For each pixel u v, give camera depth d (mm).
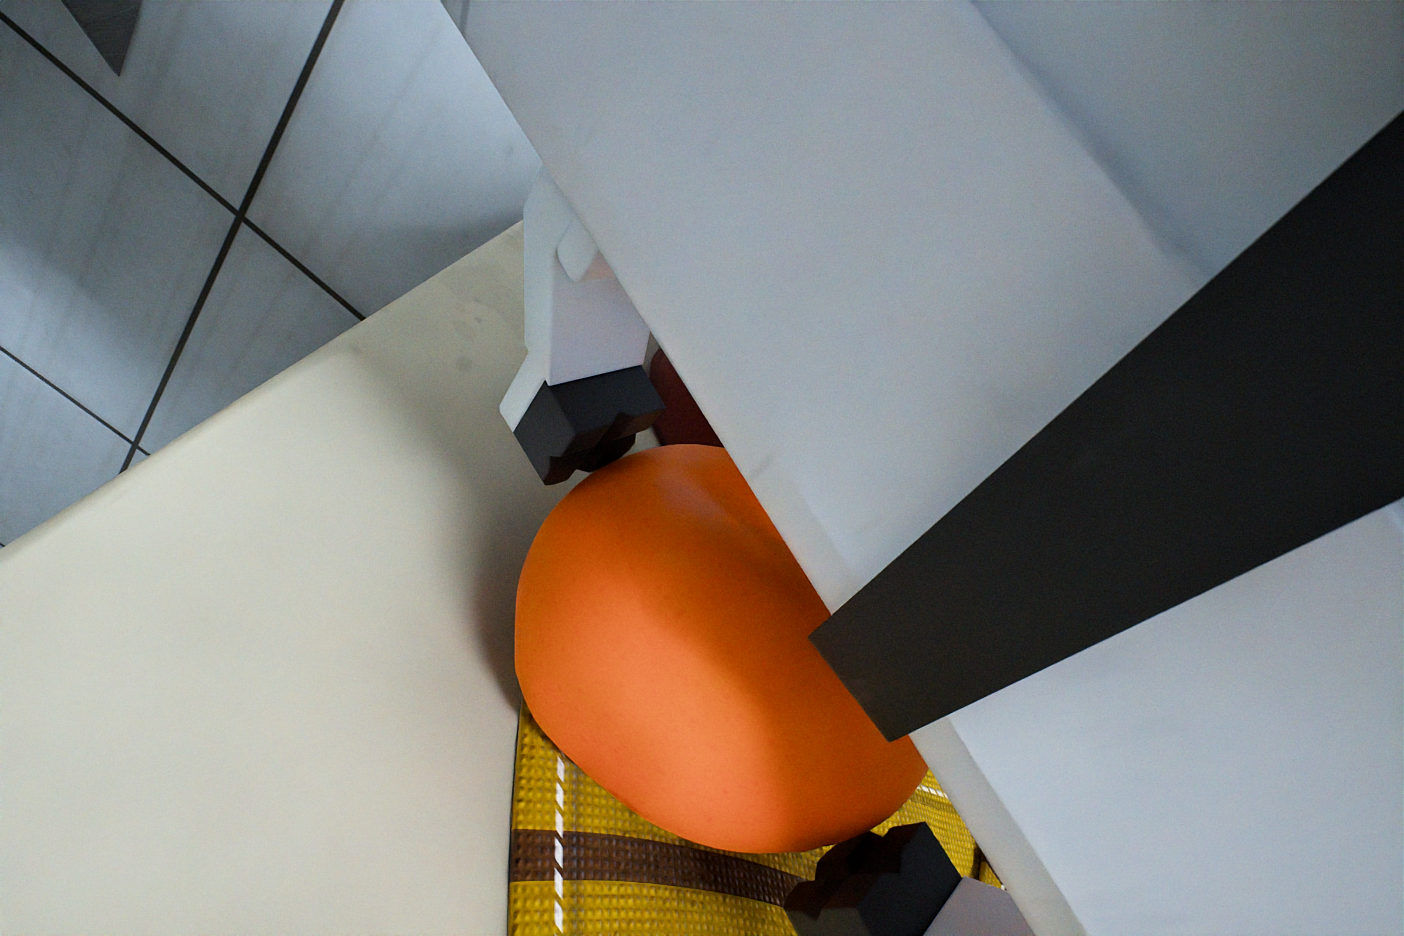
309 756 90
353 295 360
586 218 74
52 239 381
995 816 57
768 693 84
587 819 110
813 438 60
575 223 86
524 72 73
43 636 79
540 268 94
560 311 96
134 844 75
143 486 95
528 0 70
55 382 438
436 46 289
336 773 91
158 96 325
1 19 321
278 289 368
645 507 97
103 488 92
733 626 85
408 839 93
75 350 421
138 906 72
